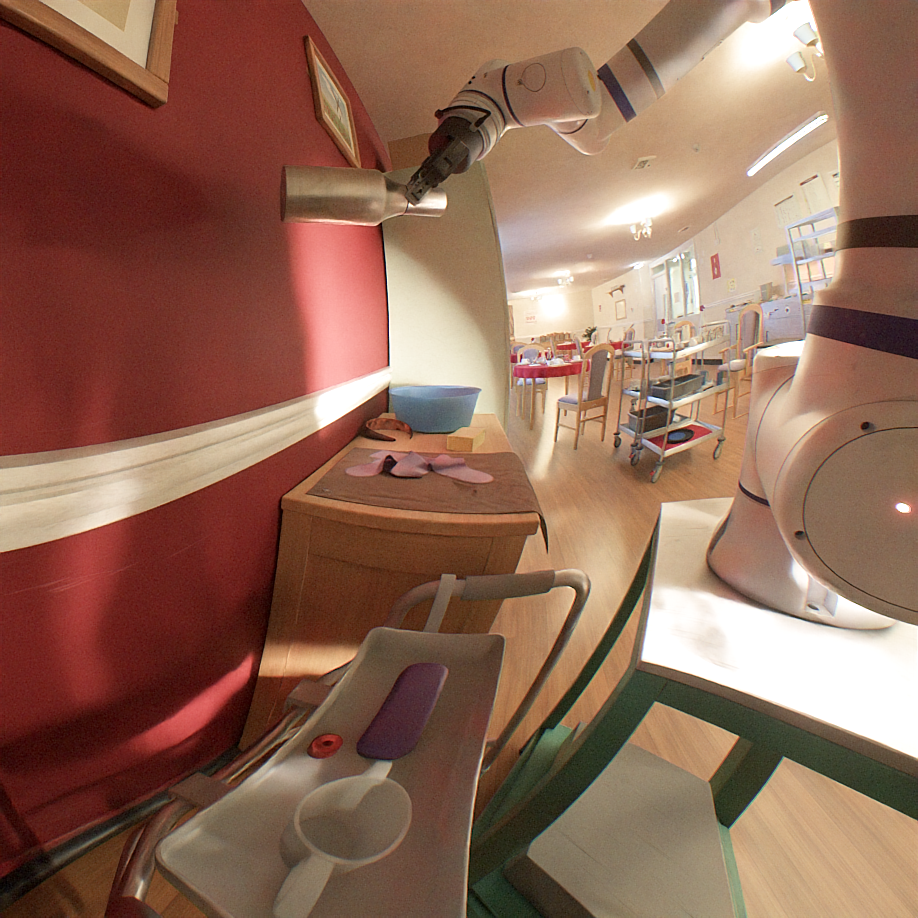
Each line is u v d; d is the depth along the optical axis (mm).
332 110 1032
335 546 440
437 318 1179
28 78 279
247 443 433
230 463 402
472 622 243
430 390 1021
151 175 387
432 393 1012
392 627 266
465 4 912
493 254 1072
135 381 335
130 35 373
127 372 329
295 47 885
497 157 1875
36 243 275
